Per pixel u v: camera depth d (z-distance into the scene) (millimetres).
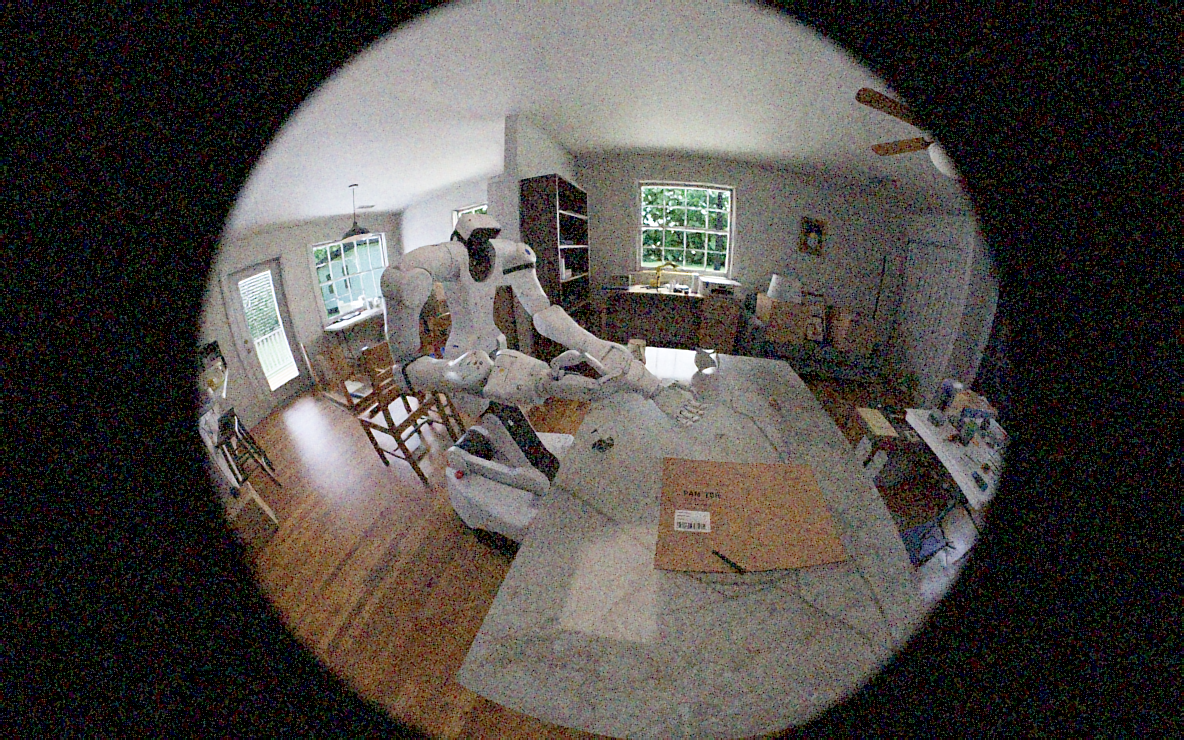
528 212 1721
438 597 726
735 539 408
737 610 284
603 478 581
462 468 965
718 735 93
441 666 448
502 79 821
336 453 1383
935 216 1036
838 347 2137
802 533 384
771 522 426
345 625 415
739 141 1632
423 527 1038
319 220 1910
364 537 876
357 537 859
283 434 1407
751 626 251
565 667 221
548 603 320
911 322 1872
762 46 408
